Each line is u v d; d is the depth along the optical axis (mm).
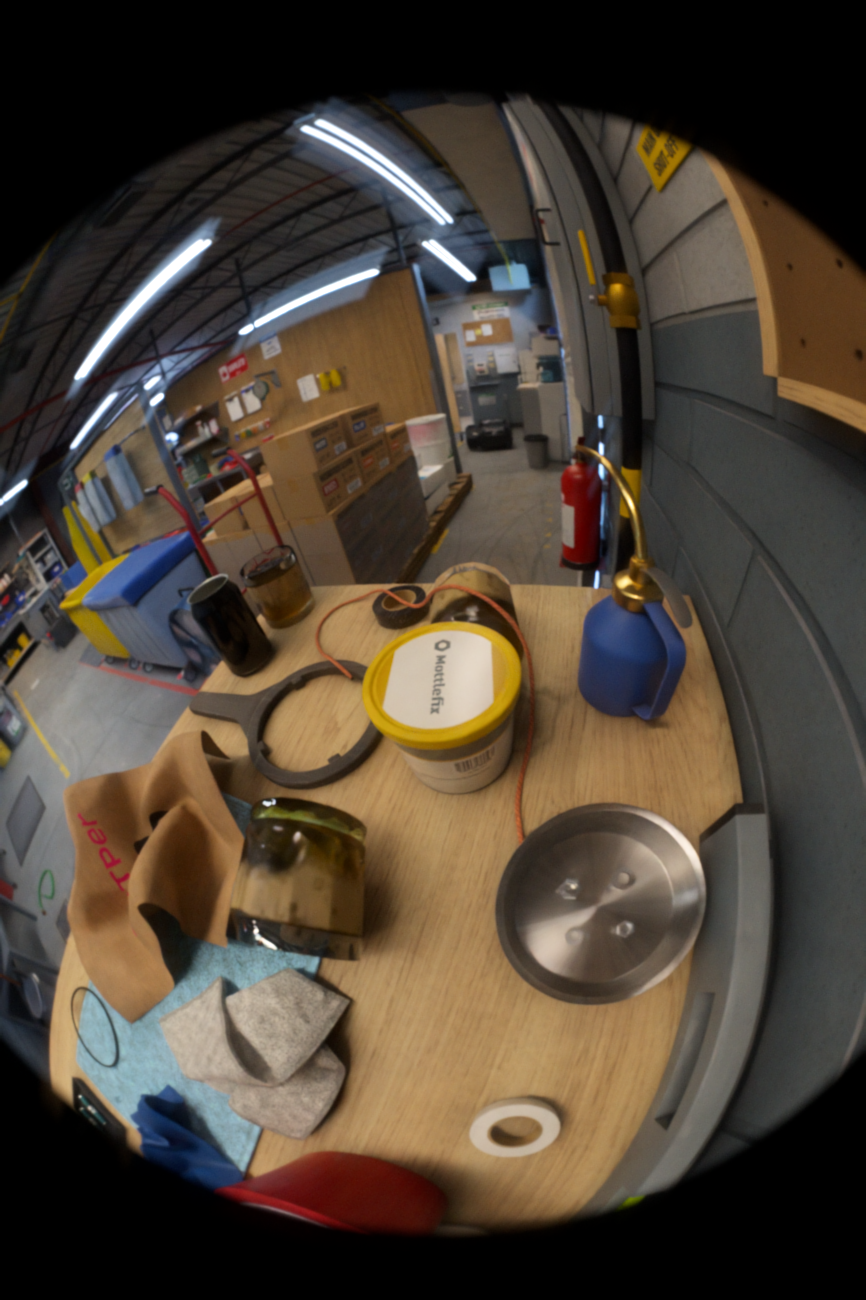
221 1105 70
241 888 153
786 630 169
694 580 363
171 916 200
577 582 1860
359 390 2920
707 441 264
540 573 2042
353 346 2557
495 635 244
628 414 332
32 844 1123
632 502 207
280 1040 115
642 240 178
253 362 2749
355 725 331
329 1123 80
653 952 148
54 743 1838
